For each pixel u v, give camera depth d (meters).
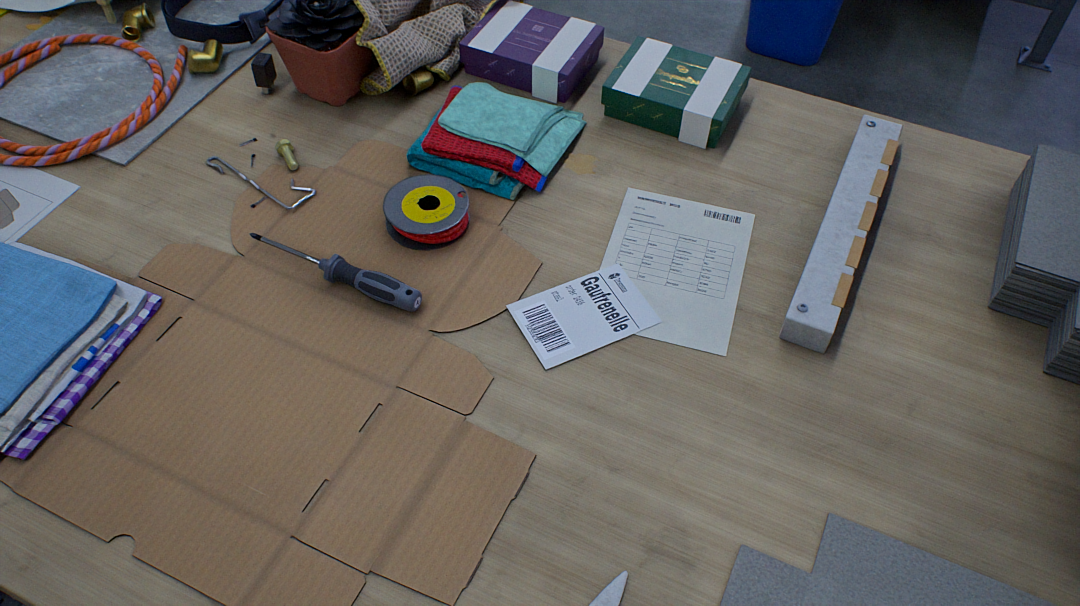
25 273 0.773
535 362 0.740
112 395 0.712
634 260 0.814
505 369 0.735
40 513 0.648
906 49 2.501
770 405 0.715
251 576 0.617
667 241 0.830
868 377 0.733
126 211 0.850
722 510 0.655
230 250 0.818
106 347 0.736
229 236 0.830
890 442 0.694
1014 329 0.768
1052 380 0.733
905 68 2.443
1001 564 0.630
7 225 0.835
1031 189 0.795
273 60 1.009
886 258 0.820
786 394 0.722
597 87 0.982
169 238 0.827
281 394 0.714
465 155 0.858
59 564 0.623
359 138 0.922
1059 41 2.534
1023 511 0.657
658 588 0.616
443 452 0.682
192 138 0.920
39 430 0.686
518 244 0.824
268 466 0.672
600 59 1.016
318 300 0.778
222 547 0.630
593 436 0.694
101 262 0.807
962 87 2.390
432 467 0.673
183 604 0.606
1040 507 0.659
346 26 0.895
